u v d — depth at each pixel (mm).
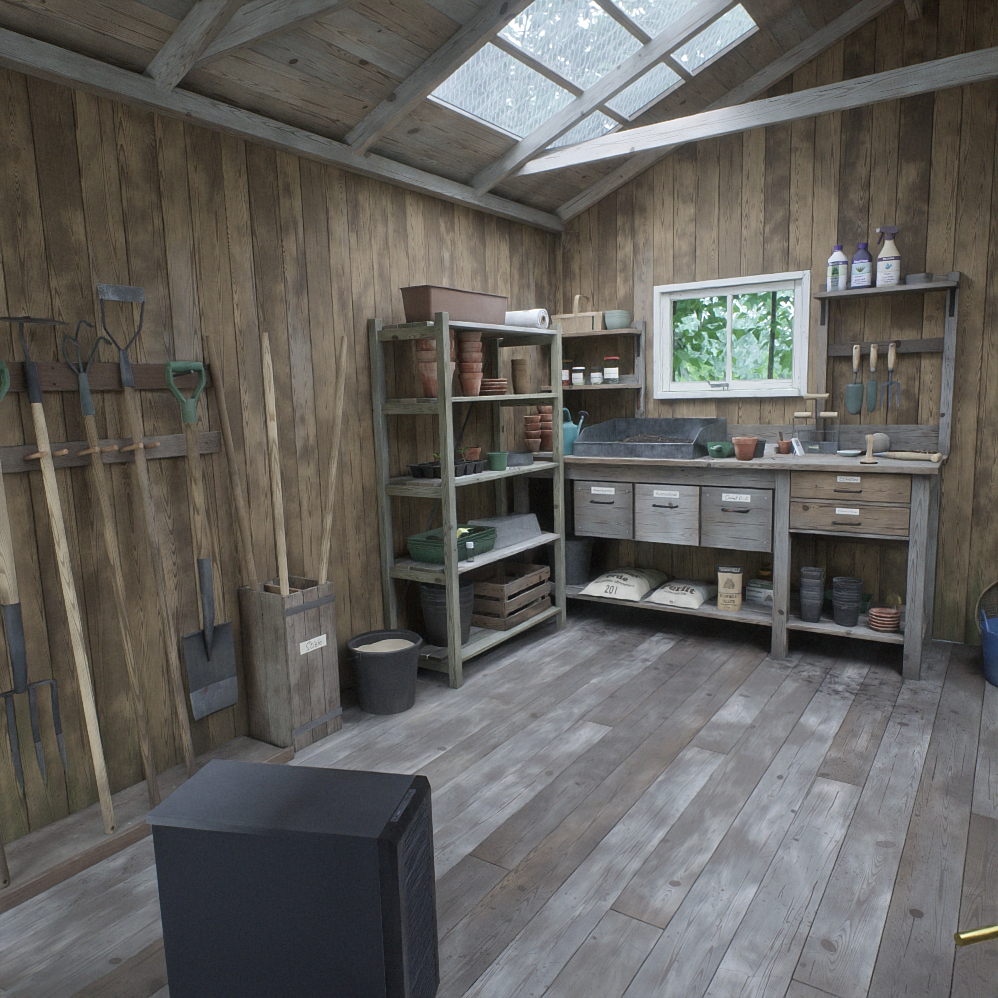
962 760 2475
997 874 1906
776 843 2061
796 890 1868
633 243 4155
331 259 3004
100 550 2306
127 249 2322
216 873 1371
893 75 2685
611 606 4323
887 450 3415
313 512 3003
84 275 2220
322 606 2731
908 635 3128
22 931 1806
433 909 1507
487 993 1578
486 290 3880
